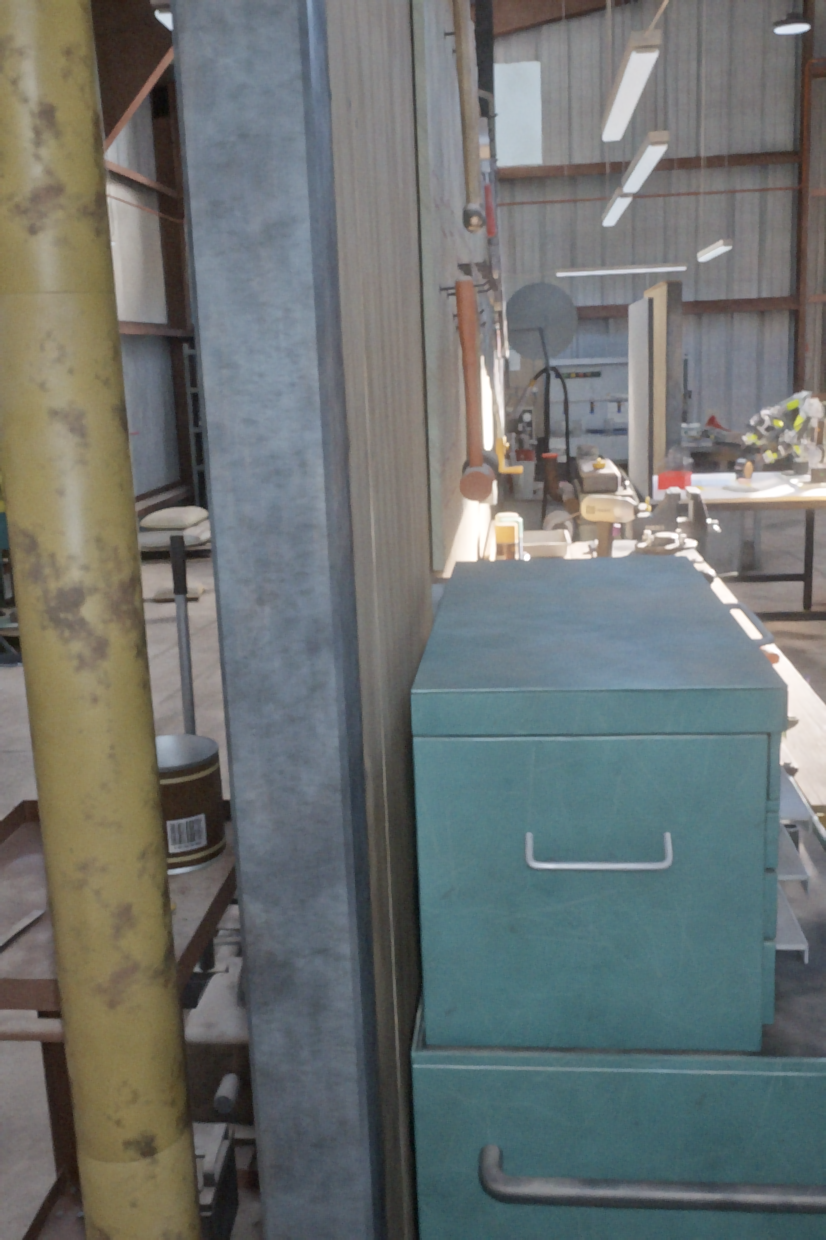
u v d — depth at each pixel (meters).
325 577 0.932
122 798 1.096
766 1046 1.087
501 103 11.637
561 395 11.936
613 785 1.038
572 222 11.836
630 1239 1.097
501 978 1.087
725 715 1.015
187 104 0.867
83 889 1.104
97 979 1.122
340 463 0.959
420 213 1.691
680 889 1.052
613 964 1.074
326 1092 1.028
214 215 0.882
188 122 0.870
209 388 0.909
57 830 1.099
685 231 11.719
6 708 5.807
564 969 1.079
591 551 4.168
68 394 1.013
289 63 0.854
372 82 1.213
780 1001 1.160
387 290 1.309
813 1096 1.049
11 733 5.400
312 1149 1.041
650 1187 1.028
